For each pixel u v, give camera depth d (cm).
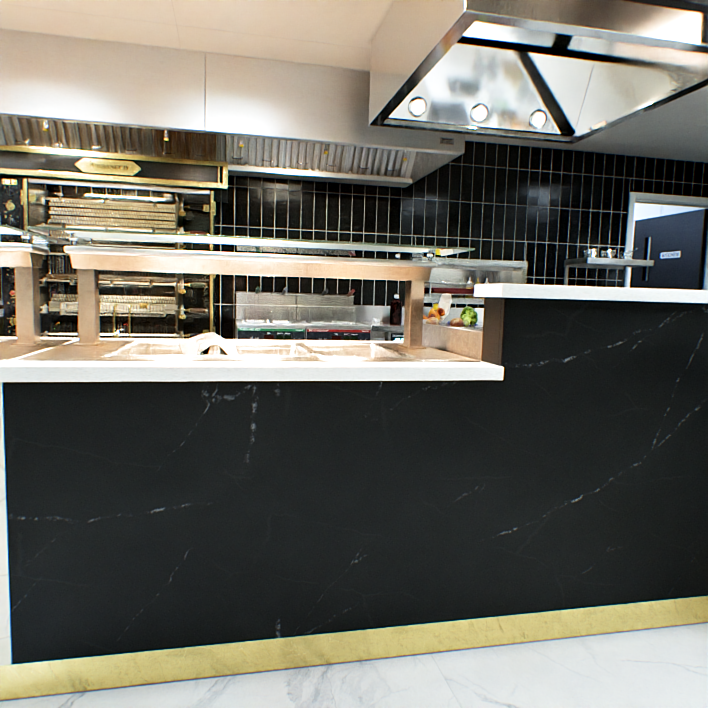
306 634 169.0
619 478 186.4
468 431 173.3
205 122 321.1
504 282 547.8
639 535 190.3
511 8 183.3
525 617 184.7
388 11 266.0
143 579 157.3
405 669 170.4
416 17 227.3
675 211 601.1
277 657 168.2
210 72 318.9
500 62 299.8
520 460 178.1
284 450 161.9
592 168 504.9
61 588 152.9
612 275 519.9
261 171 426.5
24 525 149.3
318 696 157.9
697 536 195.4
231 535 161.2
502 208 490.9
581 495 184.0
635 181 515.2
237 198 444.0
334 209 460.7
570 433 180.9
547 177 496.8
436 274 548.2
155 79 313.4
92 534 153.2
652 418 186.7
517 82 306.4
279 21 278.7
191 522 158.4
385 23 272.4
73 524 151.9
